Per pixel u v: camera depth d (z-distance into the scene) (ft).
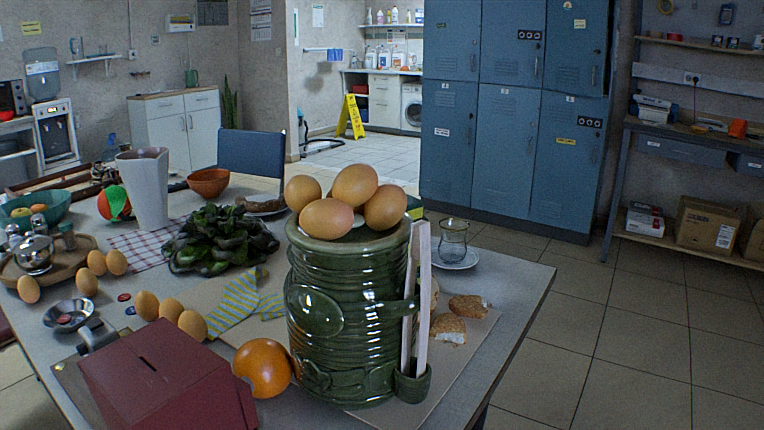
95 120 10.762
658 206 8.600
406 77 18.569
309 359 1.524
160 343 1.375
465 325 2.184
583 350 5.479
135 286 2.484
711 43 6.517
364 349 1.467
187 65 12.970
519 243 8.762
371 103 19.232
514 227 9.398
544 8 7.418
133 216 3.438
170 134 11.759
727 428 3.801
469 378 1.826
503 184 9.105
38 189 4.056
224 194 4.147
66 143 9.434
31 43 8.615
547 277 2.655
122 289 2.440
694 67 7.245
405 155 15.710
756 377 4.475
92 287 2.292
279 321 2.206
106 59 10.549
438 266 2.687
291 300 1.483
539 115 8.200
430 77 9.269
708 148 6.140
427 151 9.909
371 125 19.610
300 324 1.463
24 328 1.953
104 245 3.015
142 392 1.143
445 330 2.076
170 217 3.574
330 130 19.893
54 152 9.194
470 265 2.687
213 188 3.915
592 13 6.605
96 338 1.668
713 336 5.406
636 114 7.815
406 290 1.420
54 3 8.809
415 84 17.951
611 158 8.945
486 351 1.999
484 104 8.780
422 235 1.312
